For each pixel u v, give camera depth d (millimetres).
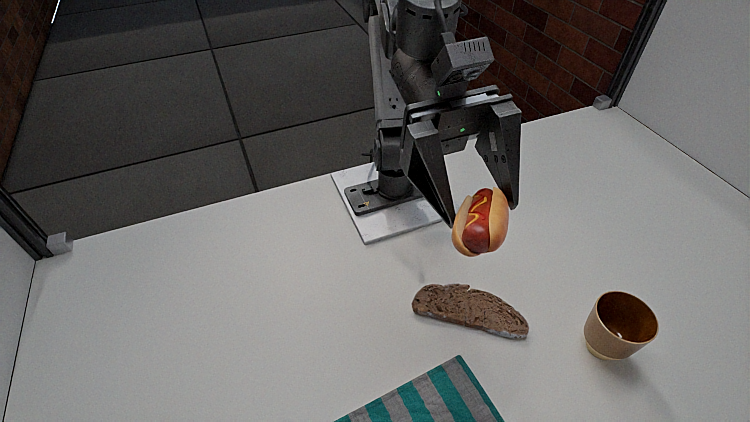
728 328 630
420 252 732
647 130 990
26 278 677
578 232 765
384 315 646
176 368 587
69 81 2840
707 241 750
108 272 701
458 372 583
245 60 3050
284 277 695
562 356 600
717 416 542
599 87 1447
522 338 620
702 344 612
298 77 2875
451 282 689
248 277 695
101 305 657
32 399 555
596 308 552
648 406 551
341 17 3608
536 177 871
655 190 844
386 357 599
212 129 2446
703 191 843
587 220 786
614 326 606
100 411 546
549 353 603
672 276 697
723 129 841
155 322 636
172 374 581
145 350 605
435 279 693
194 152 2293
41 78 2873
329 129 2446
